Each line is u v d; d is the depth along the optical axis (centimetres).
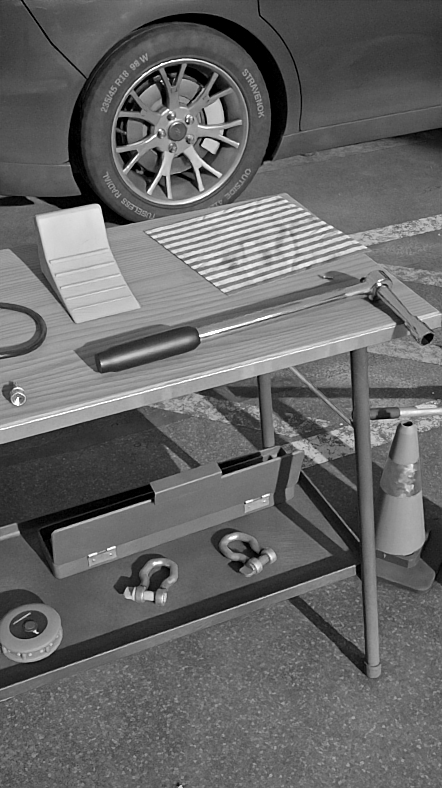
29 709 167.2
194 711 166.0
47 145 295.7
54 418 110.7
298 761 157.4
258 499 170.7
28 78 282.0
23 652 143.8
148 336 117.7
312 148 340.3
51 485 217.8
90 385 114.9
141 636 149.5
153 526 161.6
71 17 276.7
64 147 297.4
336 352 123.4
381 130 347.5
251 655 175.8
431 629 179.8
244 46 333.2
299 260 140.7
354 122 339.0
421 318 126.6
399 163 376.1
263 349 120.6
